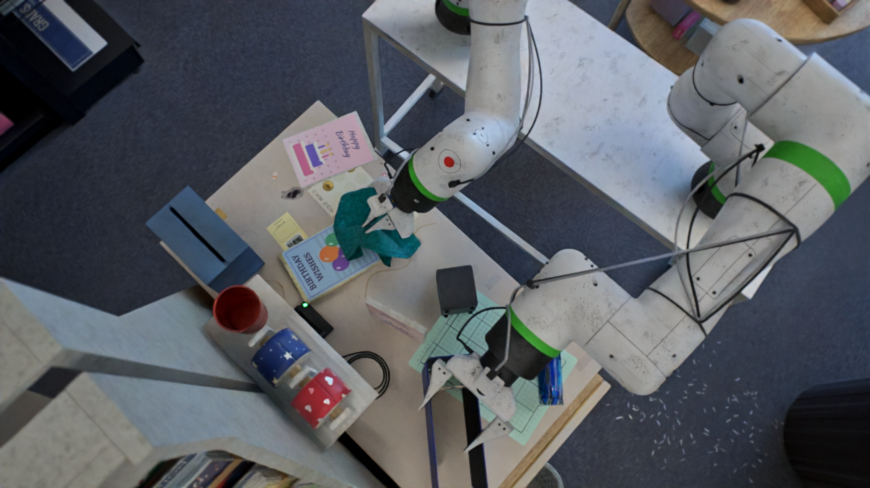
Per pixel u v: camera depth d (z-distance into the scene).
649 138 1.544
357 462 1.332
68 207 2.397
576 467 2.236
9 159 2.401
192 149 2.473
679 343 0.883
